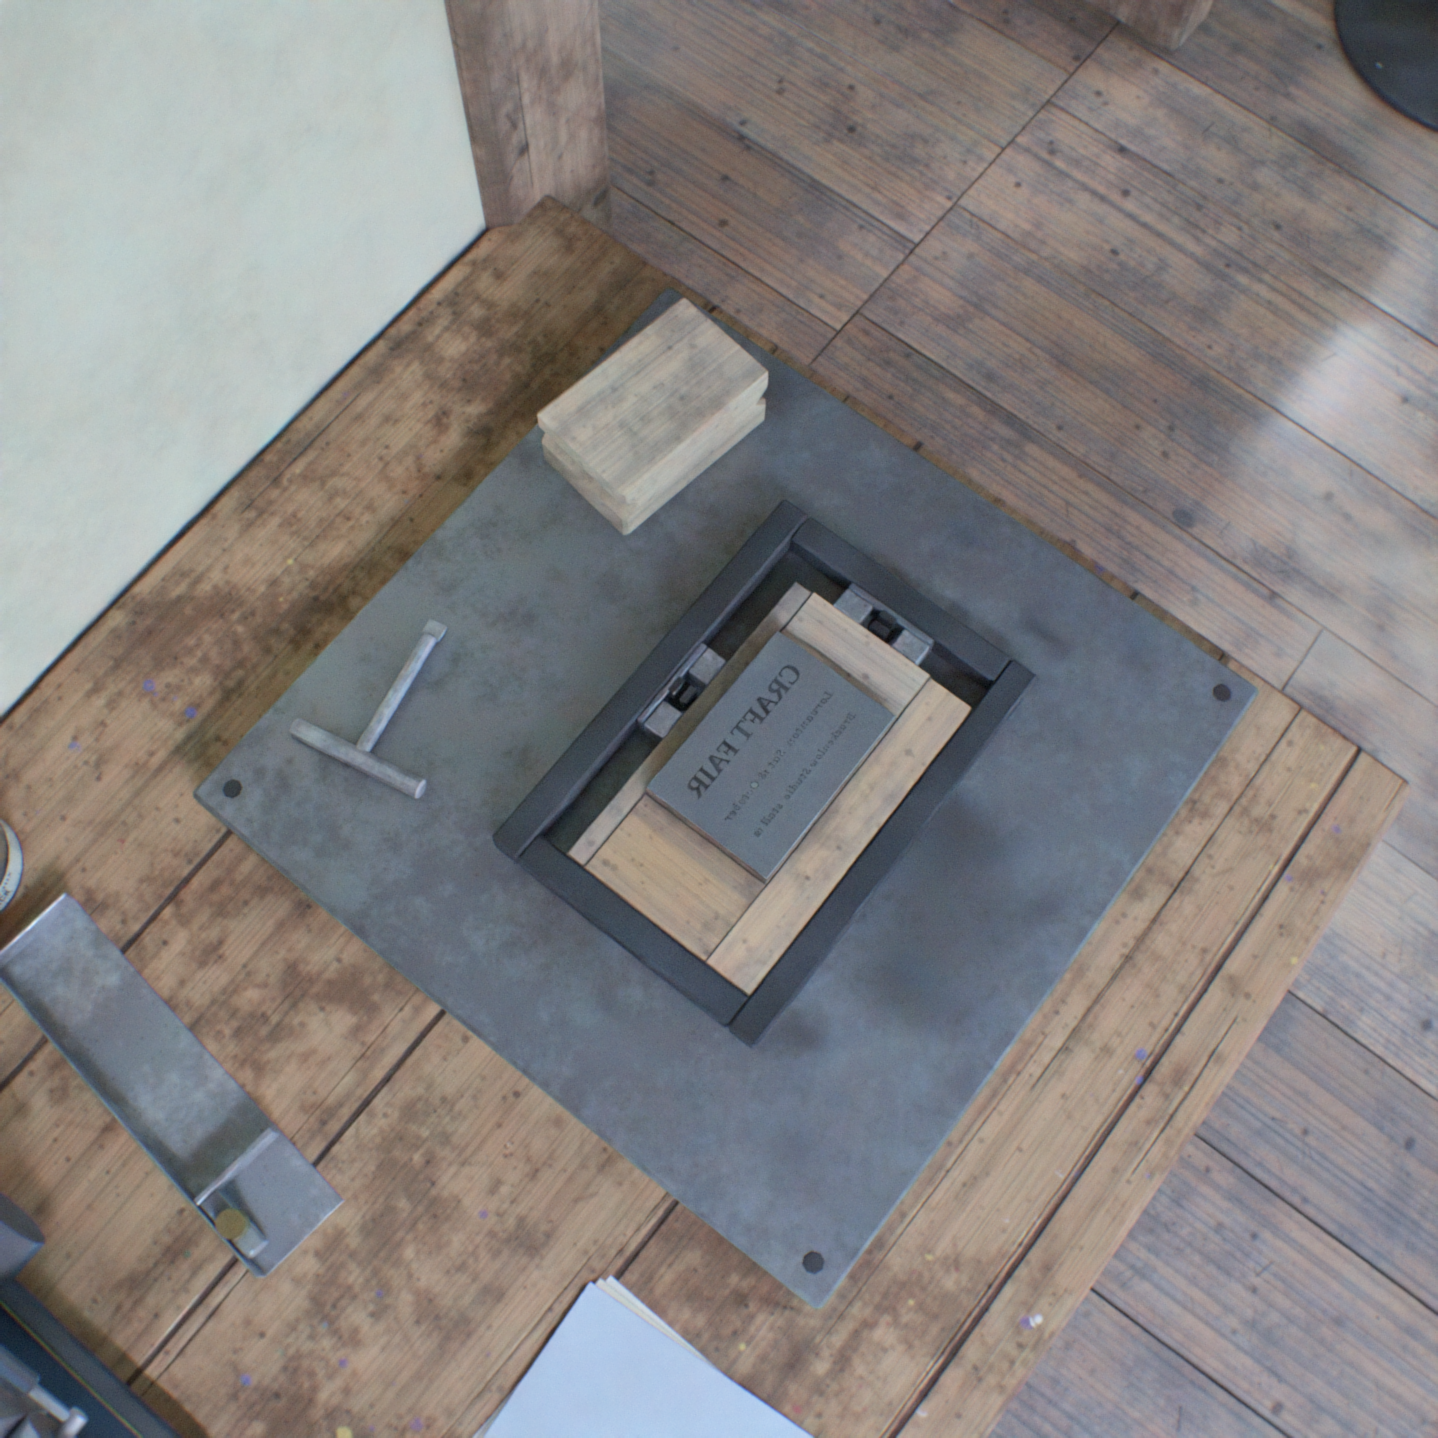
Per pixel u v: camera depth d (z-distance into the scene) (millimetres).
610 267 869
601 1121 687
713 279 1887
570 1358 670
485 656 763
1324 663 1723
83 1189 693
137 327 684
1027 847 734
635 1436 659
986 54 2020
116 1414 639
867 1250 690
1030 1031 725
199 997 725
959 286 1889
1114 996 731
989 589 780
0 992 724
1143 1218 1513
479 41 740
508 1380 669
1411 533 1782
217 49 615
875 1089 694
